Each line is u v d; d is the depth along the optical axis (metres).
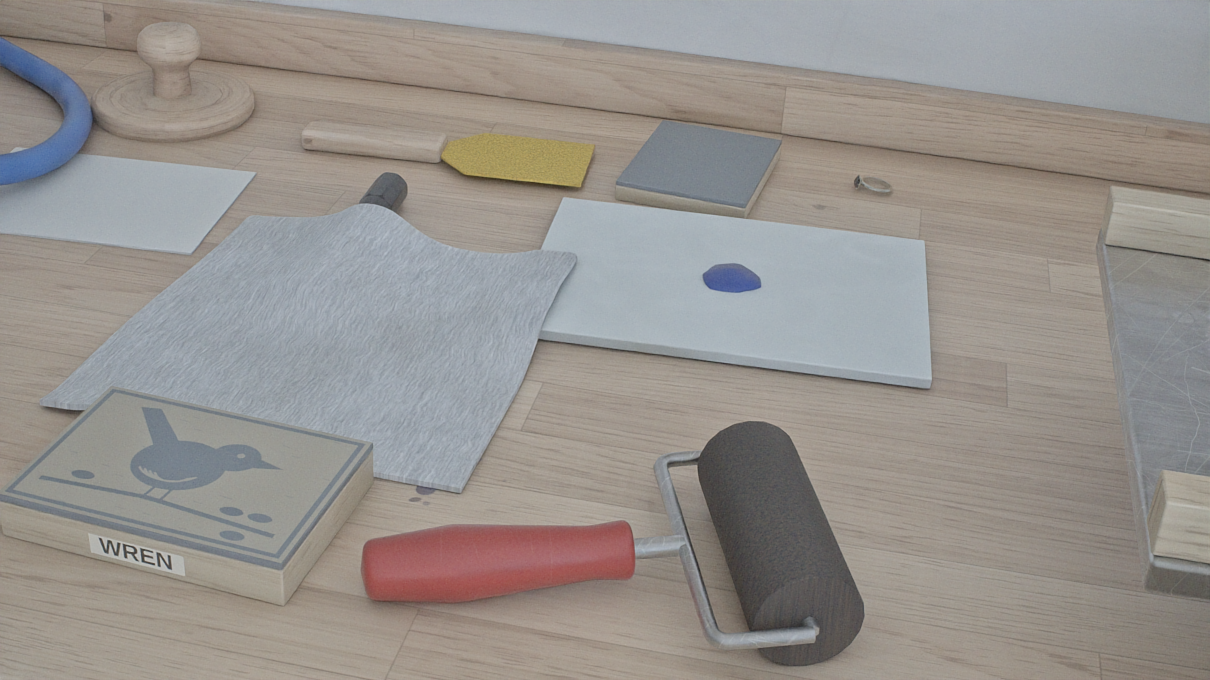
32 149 0.865
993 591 0.608
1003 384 0.745
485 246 0.840
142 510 0.589
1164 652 0.581
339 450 0.632
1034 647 0.580
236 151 0.930
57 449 0.620
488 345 0.741
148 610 0.571
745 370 0.743
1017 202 0.930
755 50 0.996
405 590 0.570
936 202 0.923
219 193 0.876
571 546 0.578
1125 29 0.940
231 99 0.968
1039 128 0.960
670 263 0.819
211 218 0.848
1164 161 0.953
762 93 0.988
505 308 0.764
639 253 0.827
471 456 0.663
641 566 0.610
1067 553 0.632
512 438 0.683
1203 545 0.456
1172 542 0.458
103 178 0.885
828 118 0.986
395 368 0.722
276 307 0.750
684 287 0.797
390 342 0.741
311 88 1.024
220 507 0.594
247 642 0.559
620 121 1.003
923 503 0.657
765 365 0.742
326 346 0.733
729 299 0.788
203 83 0.987
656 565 0.612
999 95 0.970
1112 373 0.760
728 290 0.795
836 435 0.699
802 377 0.741
